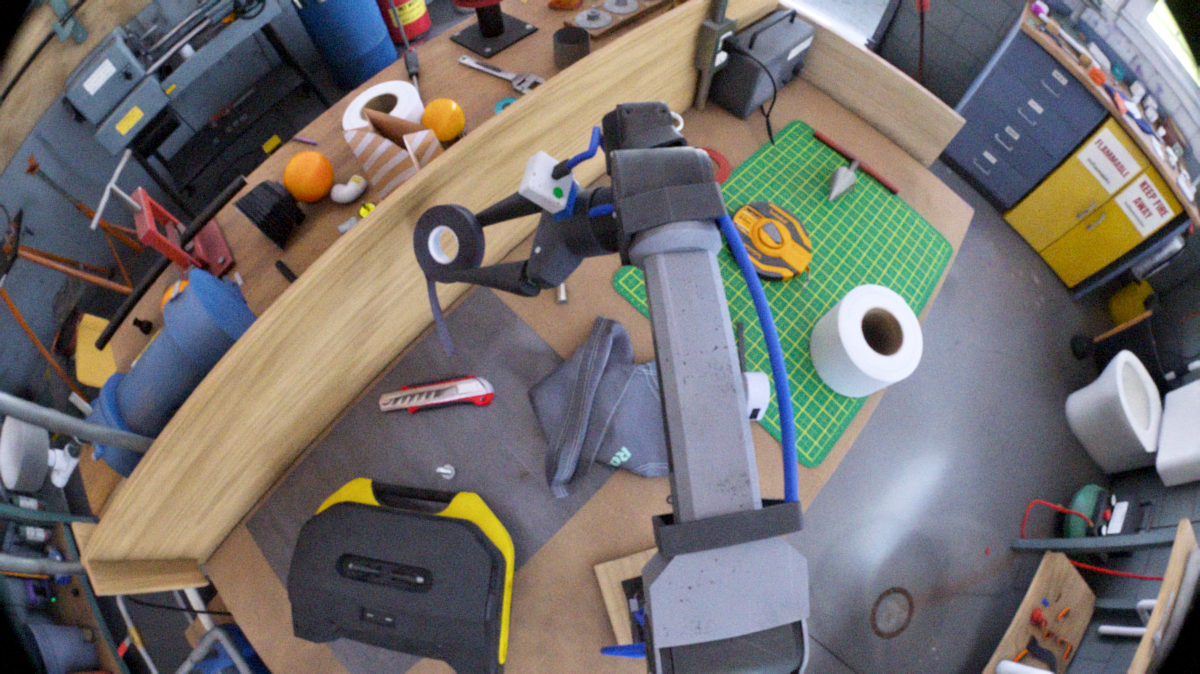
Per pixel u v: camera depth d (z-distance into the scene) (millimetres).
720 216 240
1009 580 1224
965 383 1523
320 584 442
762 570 193
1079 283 1642
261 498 620
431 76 904
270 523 603
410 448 652
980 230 1787
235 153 2037
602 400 651
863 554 1323
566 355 704
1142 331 1204
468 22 982
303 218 770
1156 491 958
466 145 514
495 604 463
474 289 745
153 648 1120
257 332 434
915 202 809
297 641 538
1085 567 998
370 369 672
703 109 885
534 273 387
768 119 861
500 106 834
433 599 447
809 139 858
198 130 1852
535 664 543
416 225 496
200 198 1934
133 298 633
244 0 1231
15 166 920
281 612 554
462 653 440
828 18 2377
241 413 482
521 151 603
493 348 706
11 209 999
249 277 733
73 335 1437
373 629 443
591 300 735
